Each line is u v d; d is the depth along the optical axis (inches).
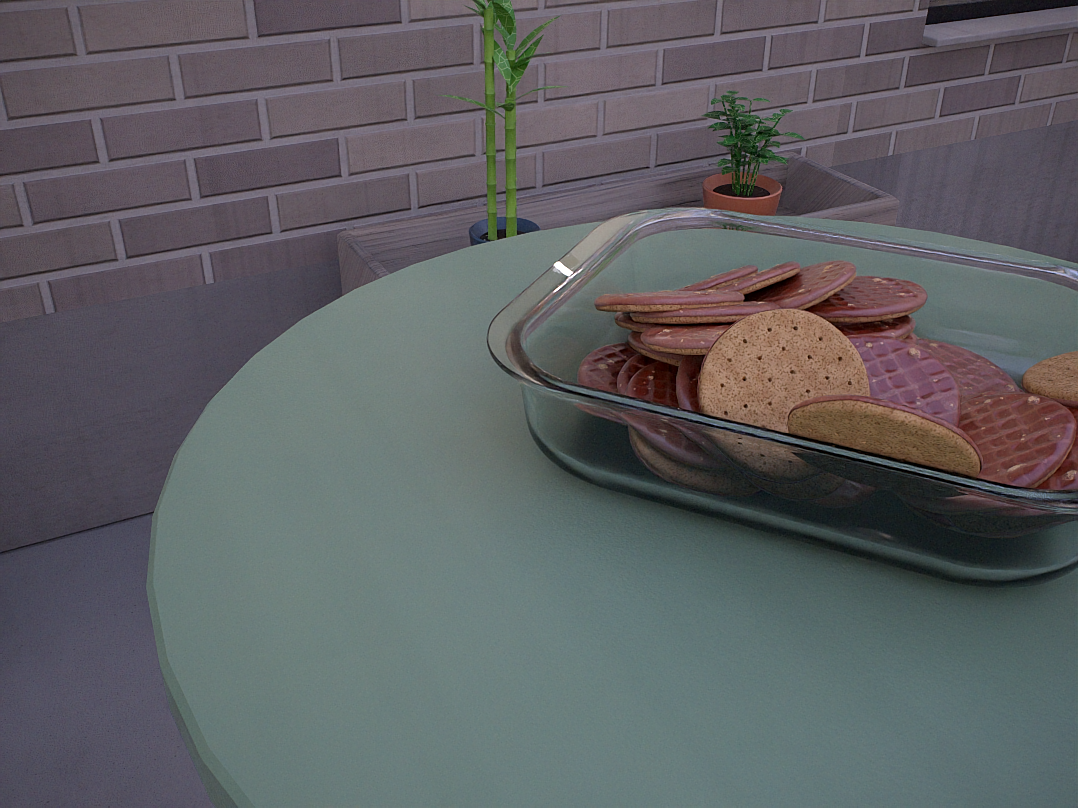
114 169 55.59
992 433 16.51
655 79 68.10
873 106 77.55
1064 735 14.10
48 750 49.91
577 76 65.46
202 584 16.57
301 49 57.19
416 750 13.84
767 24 70.13
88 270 57.29
